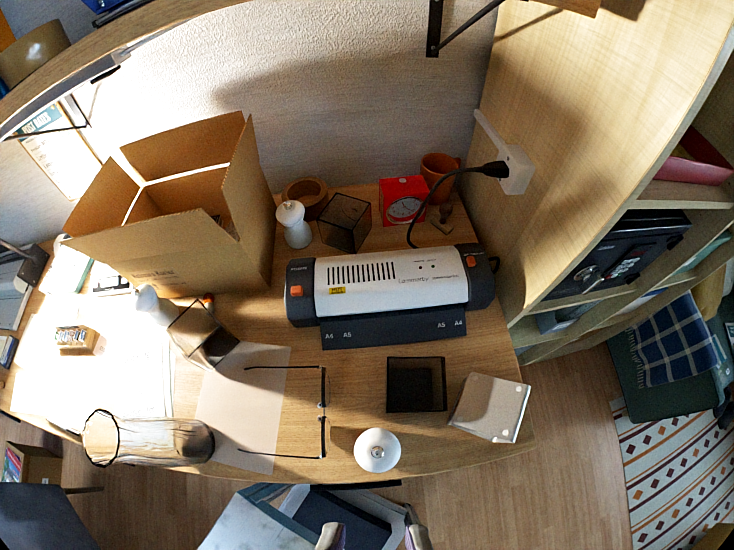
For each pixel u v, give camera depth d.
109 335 0.466
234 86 0.440
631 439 0.882
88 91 0.355
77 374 0.411
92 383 0.403
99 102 0.384
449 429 0.369
